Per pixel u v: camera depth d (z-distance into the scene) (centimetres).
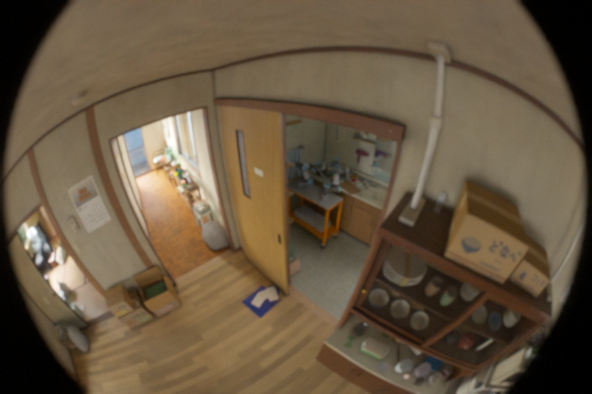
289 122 263.2
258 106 127.2
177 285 218.5
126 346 112.8
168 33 30.0
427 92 58.9
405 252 82.0
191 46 51.5
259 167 155.8
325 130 326.8
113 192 131.9
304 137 297.4
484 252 36.7
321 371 135.7
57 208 77.9
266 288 221.1
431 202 74.4
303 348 161.2
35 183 46.8
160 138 511.8
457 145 57.6
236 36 51.2
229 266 257.6
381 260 71.8
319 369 138.0
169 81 138.3
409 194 79.4
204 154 259.2
